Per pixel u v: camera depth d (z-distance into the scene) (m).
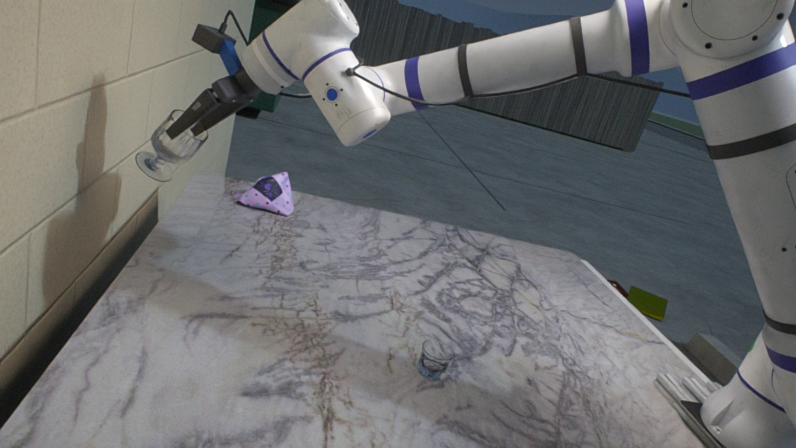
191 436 0.703
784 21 0.645
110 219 1.279
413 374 0.968
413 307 1.204
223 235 1.275
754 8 0.648
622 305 1.573
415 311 1.189
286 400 0.815
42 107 0.827
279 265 1.213
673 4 0.681
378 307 1.160
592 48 0.873
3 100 0.716
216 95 0.921
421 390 0.930
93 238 1.189
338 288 1.189
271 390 0.826
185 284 1.034
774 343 0.774
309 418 0.793
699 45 0.677
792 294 0.729
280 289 1.116
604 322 1.421
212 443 0.702
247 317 0.989
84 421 0.679
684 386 1.185
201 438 0.705
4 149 0.745
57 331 1.093
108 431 0.675
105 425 0.682
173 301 0.972
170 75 1.544
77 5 0.870
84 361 0.774
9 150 0.758
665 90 0.838
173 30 1.473
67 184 0.984
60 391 0.712
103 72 1.040
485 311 1.286
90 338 0.822
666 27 0.745
